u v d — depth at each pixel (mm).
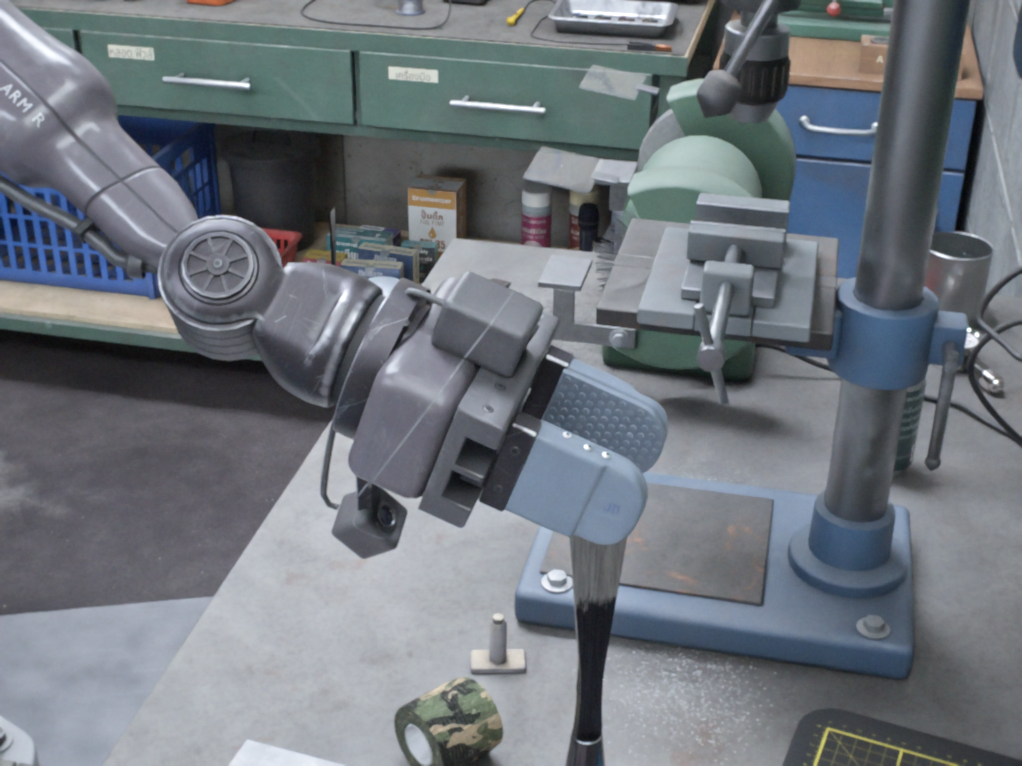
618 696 991
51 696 1064
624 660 1025
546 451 549
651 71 2419
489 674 1010
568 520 563
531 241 3115
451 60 2486
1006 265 2042
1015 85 2173
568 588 1045
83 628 1135
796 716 976
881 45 2510
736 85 829
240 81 2593
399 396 536
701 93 833
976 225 2454
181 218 581
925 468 1259
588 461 547
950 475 1250
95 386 3114
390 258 2965
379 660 1021
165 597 2462
